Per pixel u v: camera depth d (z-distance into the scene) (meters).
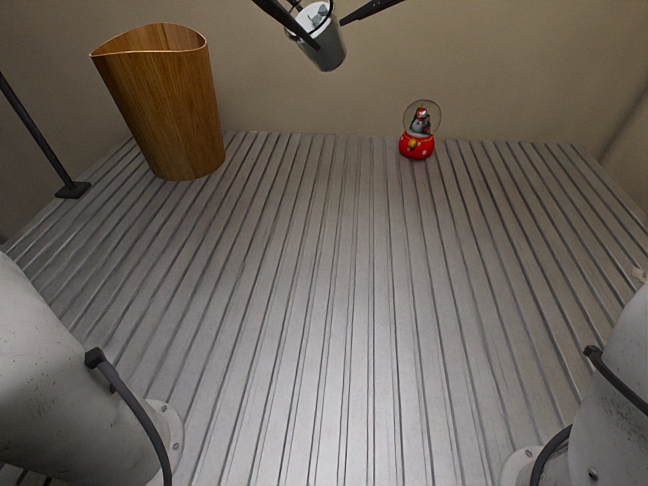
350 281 0.631
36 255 0.680
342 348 0.521
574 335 0.533
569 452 0.200
